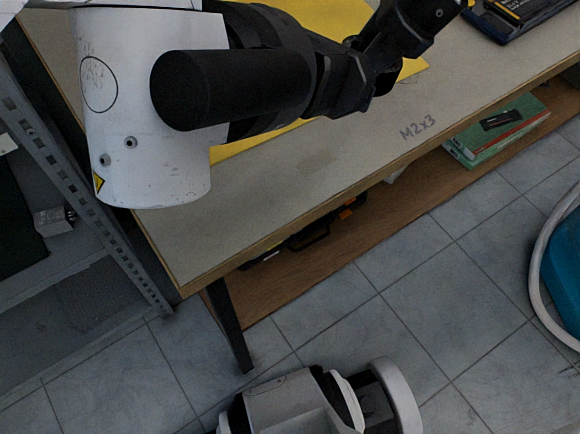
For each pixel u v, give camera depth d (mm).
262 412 607
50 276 880
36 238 915
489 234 1447
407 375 1246
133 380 1242
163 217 606
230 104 209
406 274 1384
